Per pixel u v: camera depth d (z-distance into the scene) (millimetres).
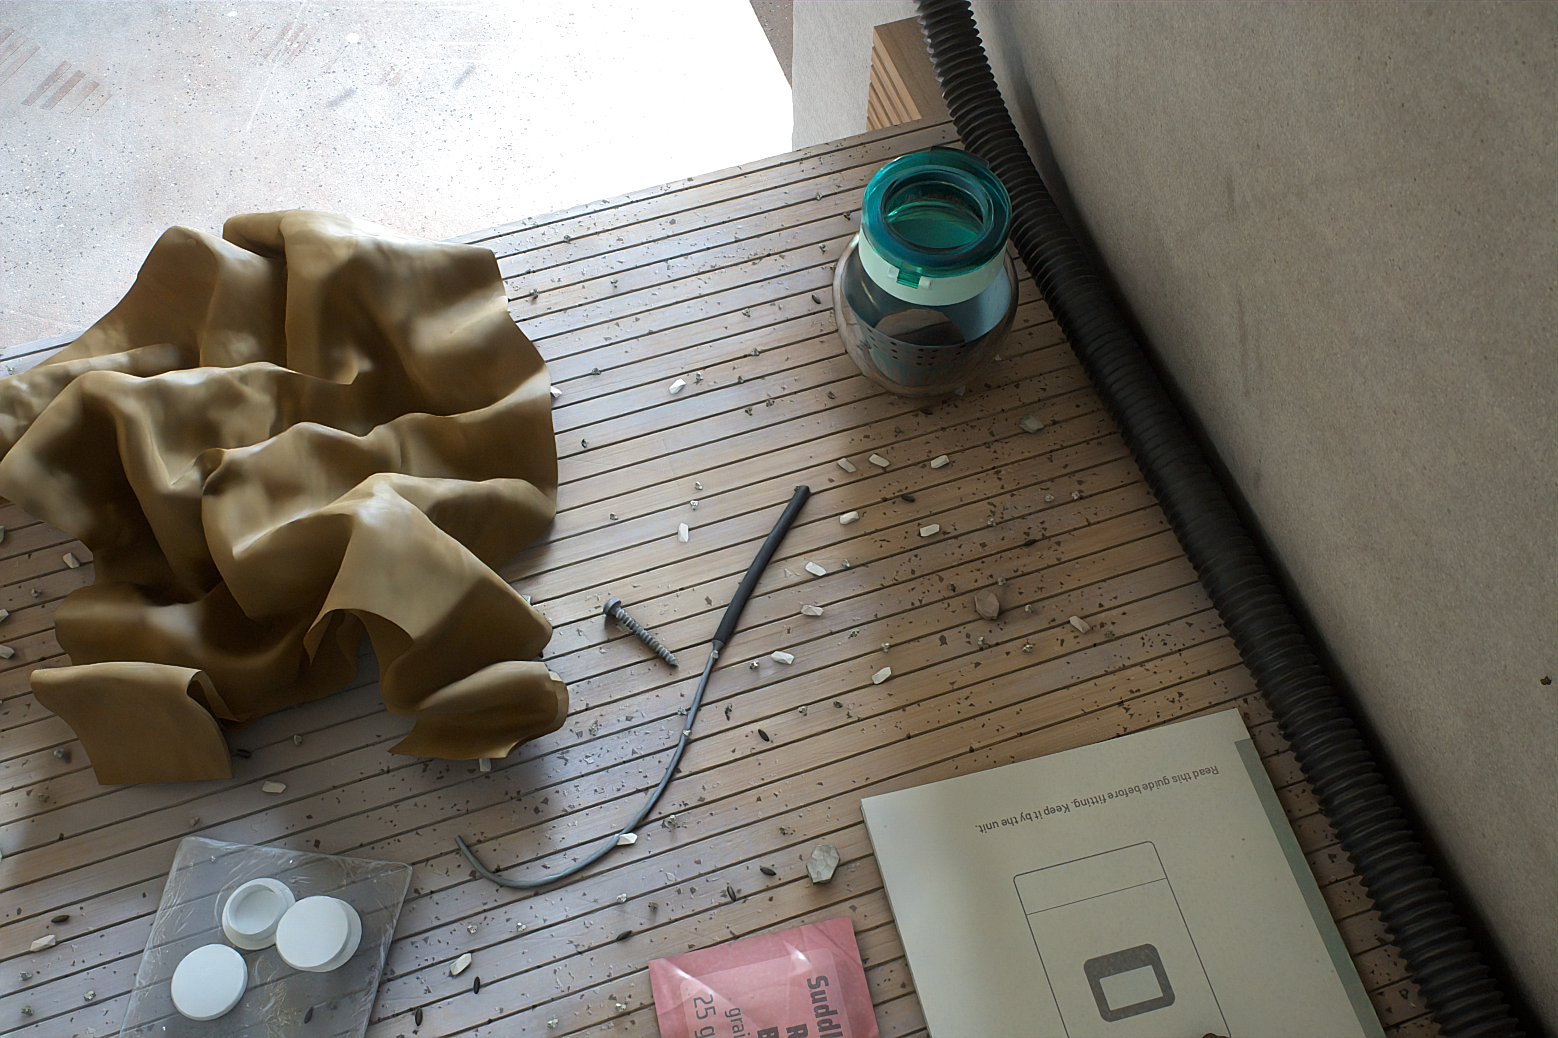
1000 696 581
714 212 702
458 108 1968
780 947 531
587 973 529
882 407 648
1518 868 497
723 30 2041
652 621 597
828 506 623
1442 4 416
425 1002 523
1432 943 512
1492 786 498
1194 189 576
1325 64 474
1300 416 549
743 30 2041
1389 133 453
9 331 1787
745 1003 515
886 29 788
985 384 654
